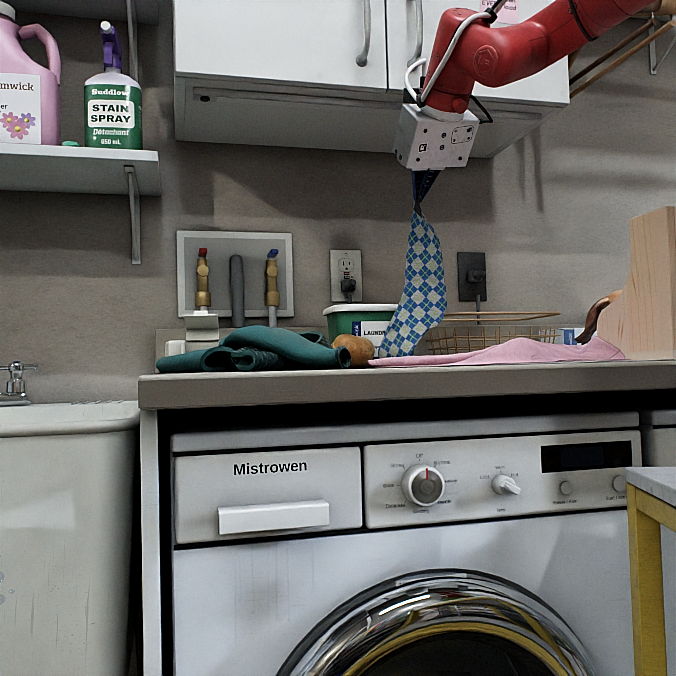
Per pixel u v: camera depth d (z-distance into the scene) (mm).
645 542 695
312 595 748
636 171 1638
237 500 728
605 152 1619
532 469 818
